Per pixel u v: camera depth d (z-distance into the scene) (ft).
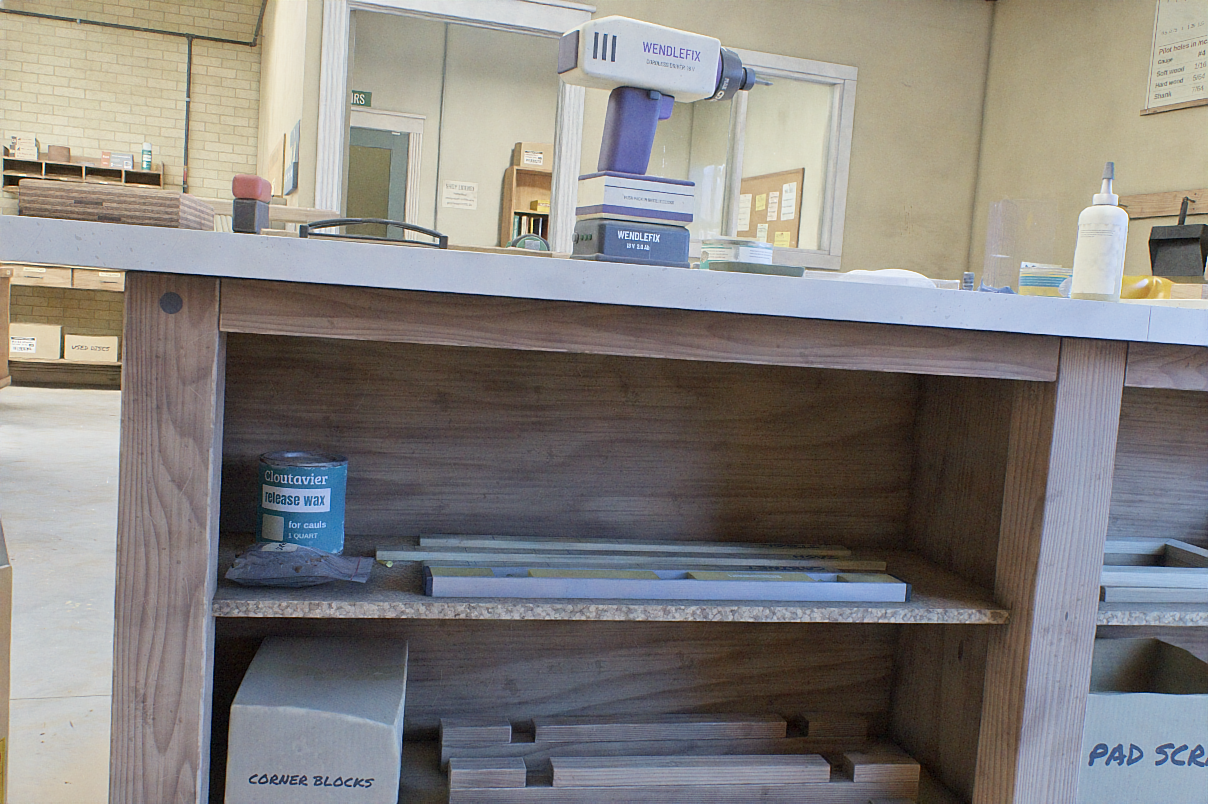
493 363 5.314
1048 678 4.595
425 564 4.601
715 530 5.630
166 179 27.694
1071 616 4.588
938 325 4.011
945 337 4.348
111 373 27.697
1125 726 5.042
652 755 5.295
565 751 5.197
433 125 29.645
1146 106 16.613
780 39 18.694
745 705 5.761
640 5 17.854
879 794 4.995
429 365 5.253
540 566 4.707
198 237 3.468
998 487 5.040
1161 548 5.812
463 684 5.443
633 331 4.090
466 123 29.918
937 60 19.699
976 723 5.120
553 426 5.405
